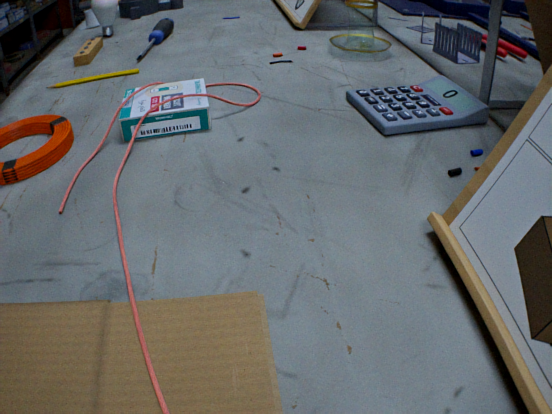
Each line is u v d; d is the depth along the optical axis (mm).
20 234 358
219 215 373
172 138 484
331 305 293
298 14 860
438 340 264
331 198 388
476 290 272
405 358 255
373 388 240
